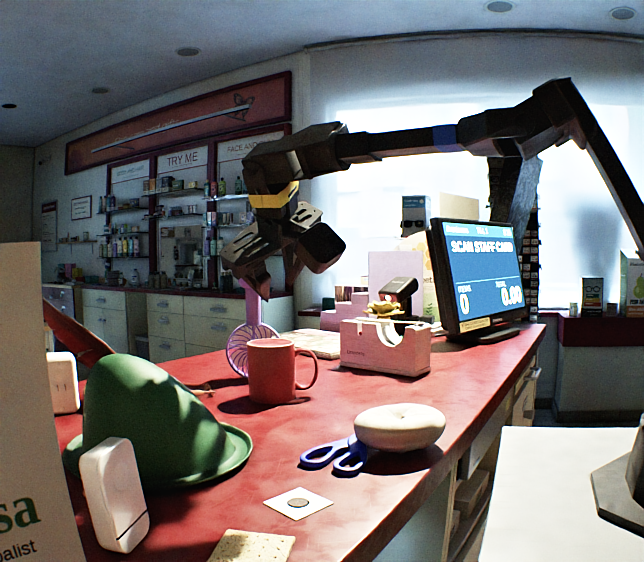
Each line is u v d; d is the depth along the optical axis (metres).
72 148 6.072
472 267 1.292
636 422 2.954
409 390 0.875
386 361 1.002
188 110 4.795
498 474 0.504
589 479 0.454
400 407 0.631
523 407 1.312
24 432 0.202
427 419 0.579
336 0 3.081
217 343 4.158
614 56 3.100
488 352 1.164
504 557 0.341
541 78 3.342
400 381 0.939
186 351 4.375
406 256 1.503
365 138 0.497
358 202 3.918
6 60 3.366
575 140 0.436
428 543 0.786
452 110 3.611
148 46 3.685
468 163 3.602
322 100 3.965
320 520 0.433
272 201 0.579
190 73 4.474
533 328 1.477
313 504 0.464
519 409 1.258
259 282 0.641
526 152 0.446
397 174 3.797
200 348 4.274
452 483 0.777
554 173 3.377
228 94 4.498
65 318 0.568
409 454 0.587
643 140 3.090
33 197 6.823
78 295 5.322
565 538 0.351
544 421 3.267
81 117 5.561
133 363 0.538
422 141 0.473
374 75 3.801
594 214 3.288
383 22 3.441
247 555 0.364
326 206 4.011
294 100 4.129
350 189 3.934
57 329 0.574
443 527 0.771
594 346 3.086
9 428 0.195
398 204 3.810
